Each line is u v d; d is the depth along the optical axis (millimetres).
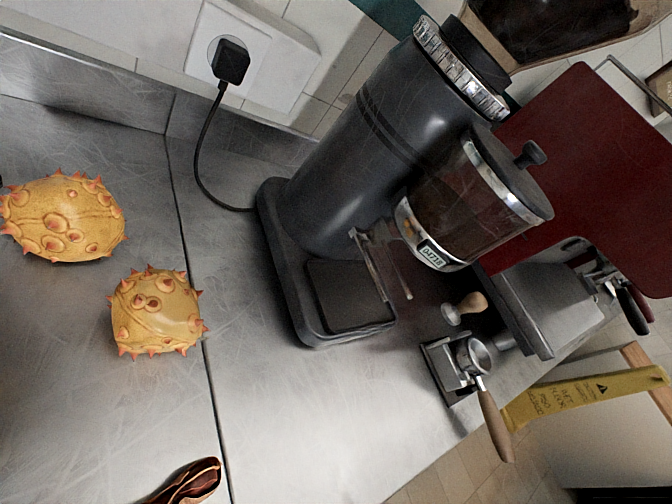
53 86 384
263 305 437
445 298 749
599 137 592
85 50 374
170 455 292
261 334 412
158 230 403
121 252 361
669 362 2386
